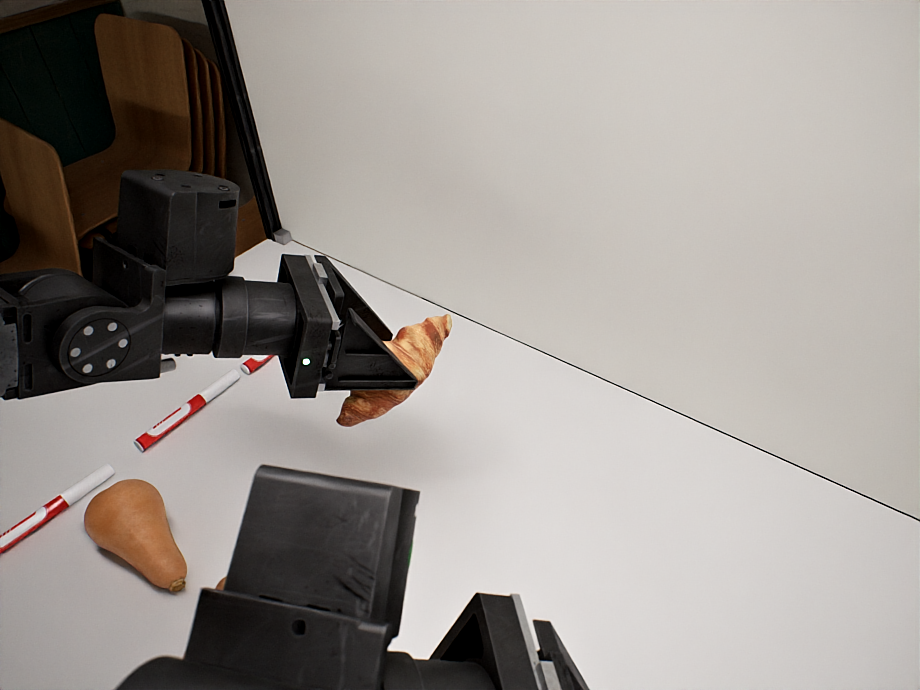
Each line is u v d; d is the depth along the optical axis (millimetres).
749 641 555
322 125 848
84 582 620
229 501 682
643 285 679
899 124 466
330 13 733
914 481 614
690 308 659
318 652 219
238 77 887
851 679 530
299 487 251
